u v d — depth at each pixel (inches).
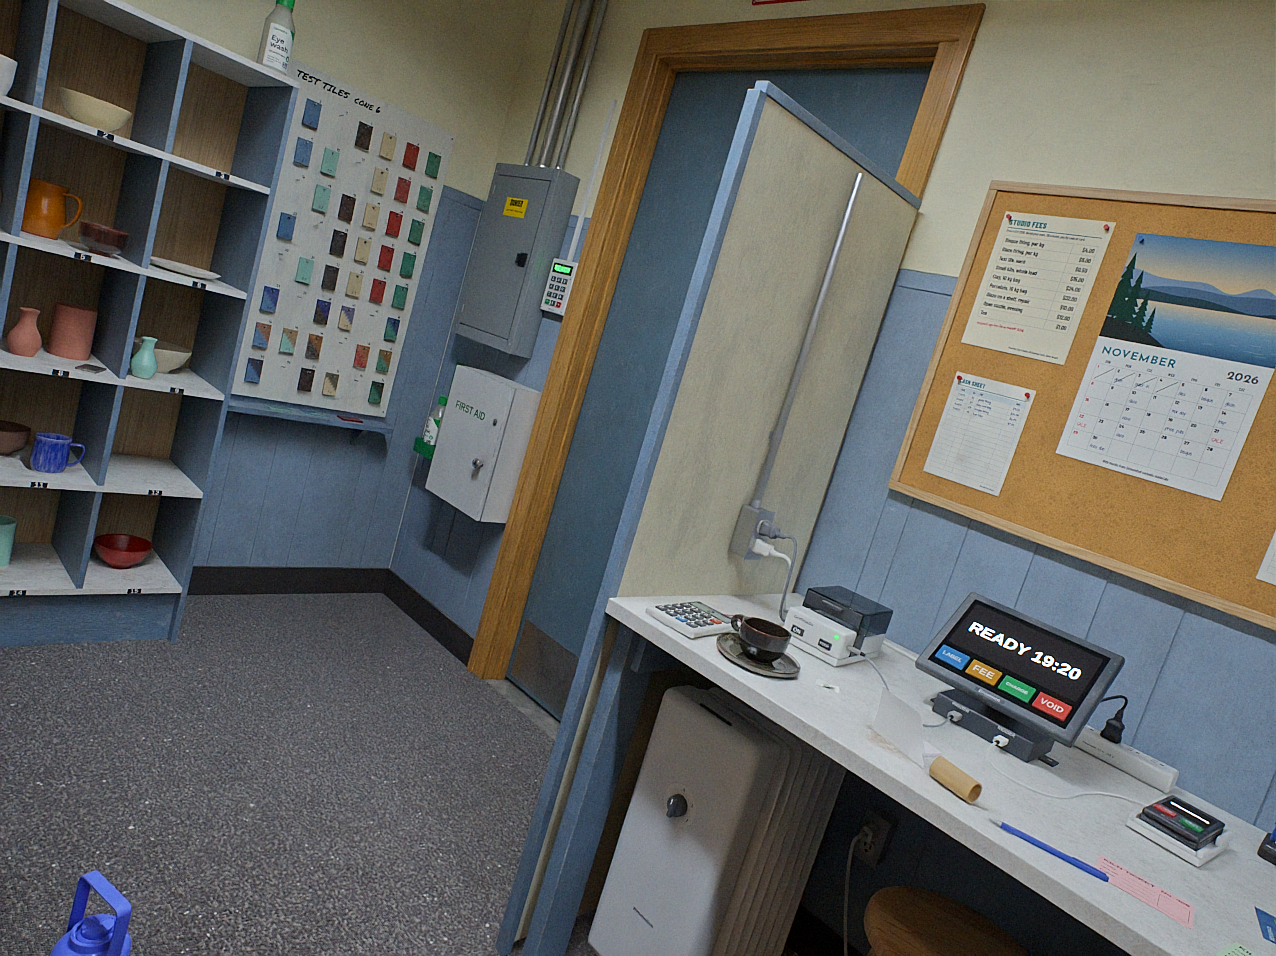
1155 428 58.82
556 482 106.40
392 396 118.86
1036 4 67.97
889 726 48.59
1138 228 60.79
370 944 61.03
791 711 48.69
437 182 112.83
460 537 115.46
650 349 98.29
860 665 61.64
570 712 60.95
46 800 65.52
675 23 96.20
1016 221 66.76
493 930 66.02
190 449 95.50
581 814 61.49
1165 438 58.35
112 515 97.82
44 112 72.43
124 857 62.20
